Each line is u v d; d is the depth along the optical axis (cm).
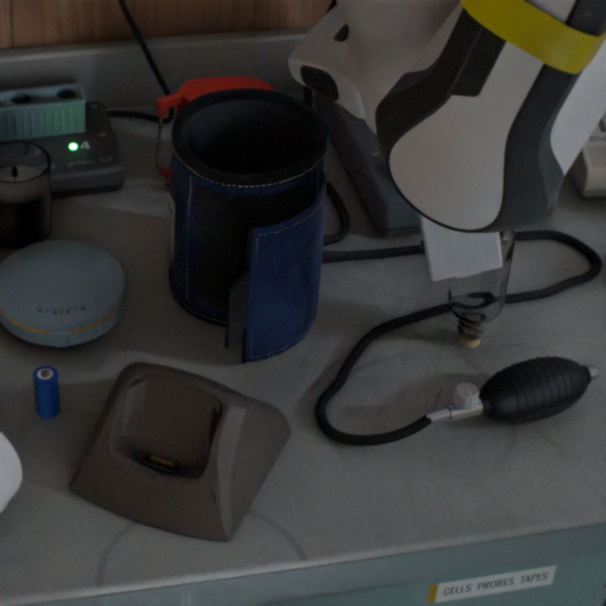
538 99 73.9
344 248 123.7
